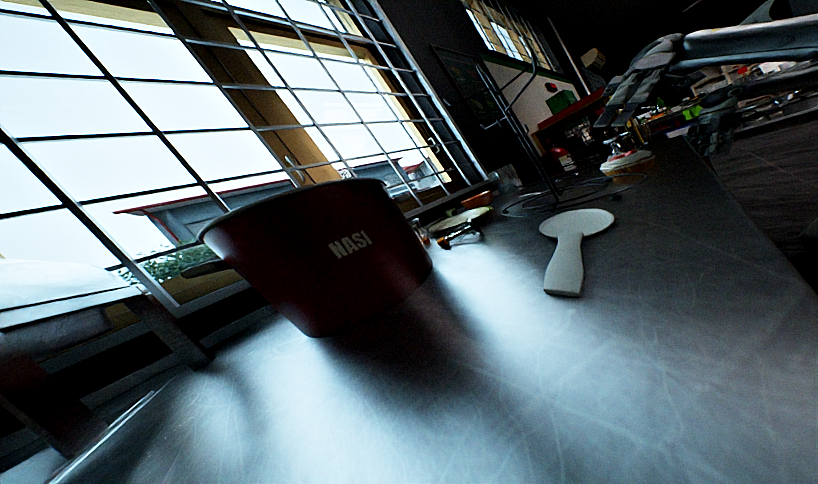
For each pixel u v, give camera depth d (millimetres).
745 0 3567
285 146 597
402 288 207
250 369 193
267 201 159
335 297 180
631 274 113
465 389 87
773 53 299
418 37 955
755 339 64
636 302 95
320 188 178
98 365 287
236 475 92
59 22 339
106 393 277
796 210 884
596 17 3389
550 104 1752
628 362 72
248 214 159
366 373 122
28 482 119
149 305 244
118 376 294
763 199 1047
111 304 230
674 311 83
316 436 94
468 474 61
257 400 140
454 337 121
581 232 180
